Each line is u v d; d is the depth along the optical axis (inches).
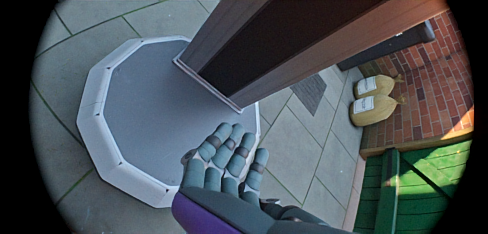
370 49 65.86
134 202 23.83
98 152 16.89
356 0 11.69
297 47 16.03
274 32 15.72
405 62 80.48
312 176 46.99
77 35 25.17
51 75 21.77
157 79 21.20
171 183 18.74
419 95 65.96
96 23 27.40
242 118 26.80
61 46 23.38
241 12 15.38
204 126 22.93
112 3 29.86
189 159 4.82
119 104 18.04
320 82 64.11
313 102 57.53
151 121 19.46
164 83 21.57
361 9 11.98
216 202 2.77
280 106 47.87
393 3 10.91
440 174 40.93
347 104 72.11
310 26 14.25
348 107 71.85
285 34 15.51
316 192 46.09
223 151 5.98
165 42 23.19
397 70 84.47
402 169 51.35
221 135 5.57
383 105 61.29
